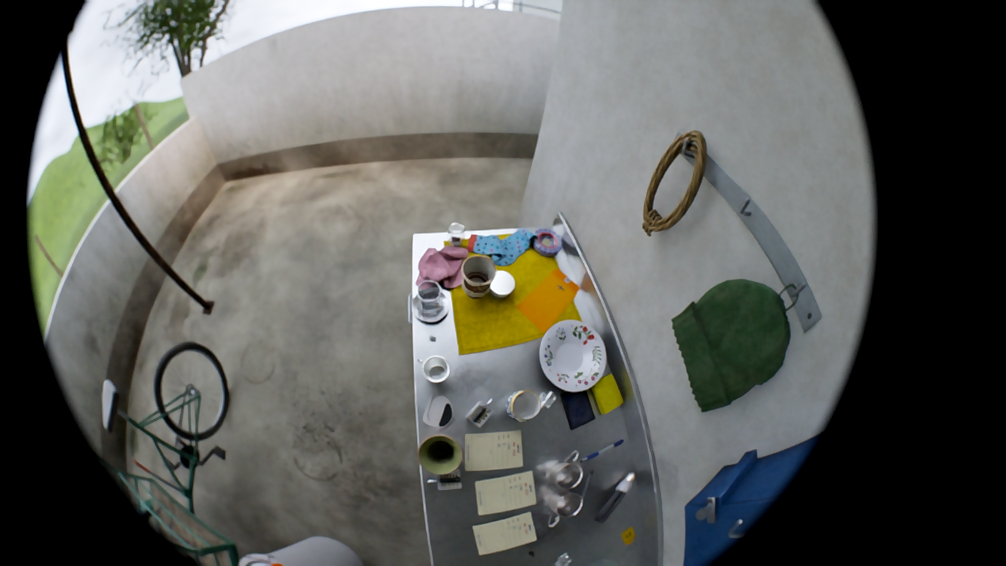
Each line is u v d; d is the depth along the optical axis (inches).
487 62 84.71
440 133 106.09
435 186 99.61
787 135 3.59
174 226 63.98
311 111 89.47
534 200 45.41
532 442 16.46
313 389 43.76
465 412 19.07
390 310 61.25
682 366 11.89
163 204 56.72
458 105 97.38
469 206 91.34
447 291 28.99
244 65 65.98
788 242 4.27
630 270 20.53
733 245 8.92
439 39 76.76
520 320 26.19
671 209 15.12
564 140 32.42
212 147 87.14
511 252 33.11
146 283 42.88
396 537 20.01
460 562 6.73
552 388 20.40
